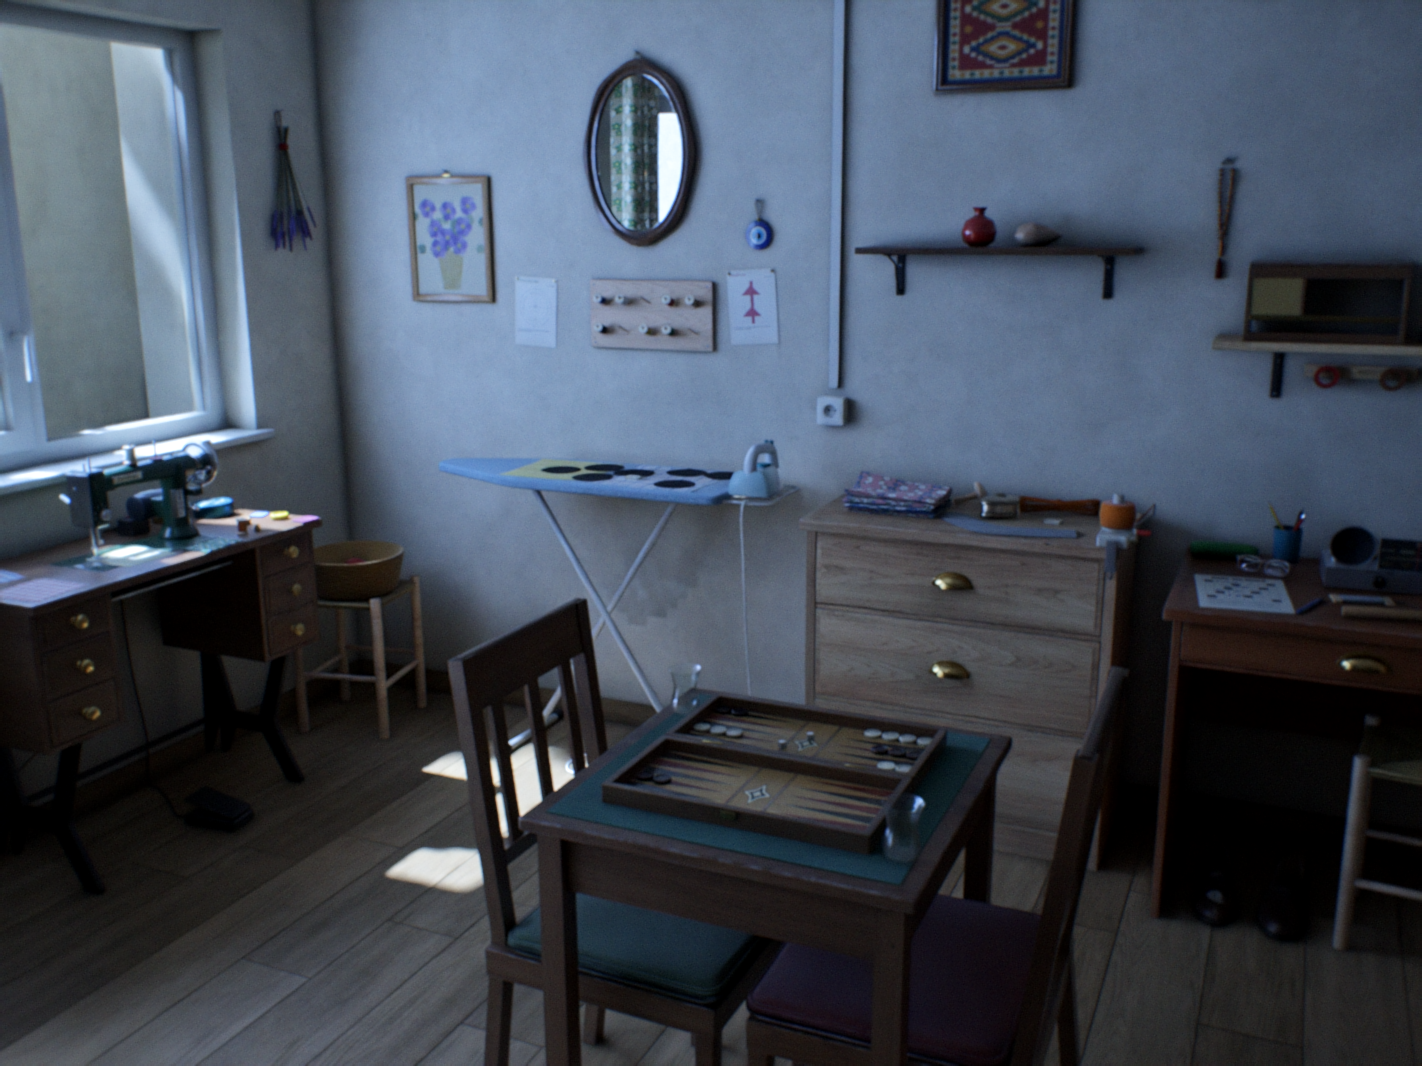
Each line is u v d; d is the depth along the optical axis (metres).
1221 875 3.064
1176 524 3.356
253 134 3.937
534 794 3.682
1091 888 3.147
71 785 3.104
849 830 1.801
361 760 3.922
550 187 3.901
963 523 3.253
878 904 1.699
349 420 4.404
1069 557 3.092
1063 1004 2.127
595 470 3.811
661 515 3.981
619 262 3.858
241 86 3.876
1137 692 3.489
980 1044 1.814
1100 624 3.096
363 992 2.743
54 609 2.911
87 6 3.389
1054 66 3.239
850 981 1.957
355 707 4.350
